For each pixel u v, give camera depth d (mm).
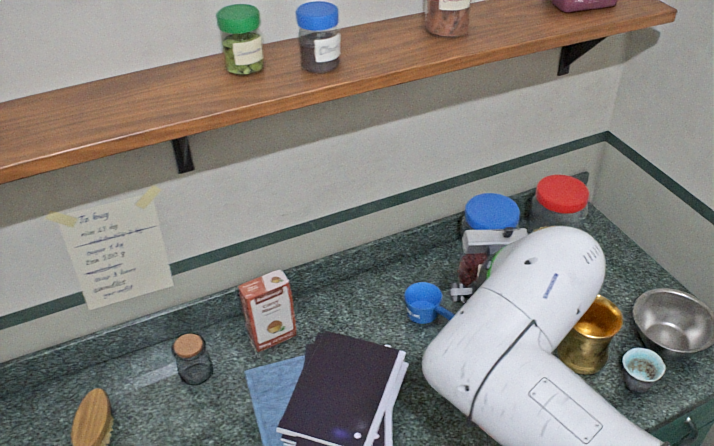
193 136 1056
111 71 932
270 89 910
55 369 1176
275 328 1235
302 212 1256
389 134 1245
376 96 1180
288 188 1208
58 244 1051
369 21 1084
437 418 1150
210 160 1096
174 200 1108
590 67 1393
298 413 1093
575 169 1572
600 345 1175
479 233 951
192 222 1151
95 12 875
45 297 1096
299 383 1140
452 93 1258
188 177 1095
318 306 1340
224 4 954
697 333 1279
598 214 1579
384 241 1389
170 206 1111
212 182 1123
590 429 611
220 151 1096
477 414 669
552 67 1341
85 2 861
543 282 698
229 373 1210
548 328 693
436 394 1188
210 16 955
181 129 852
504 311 689
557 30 1075
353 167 1251
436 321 1317
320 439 1058
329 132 1178
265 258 1280
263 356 1242
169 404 1156
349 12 1058
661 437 1293
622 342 1286
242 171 1139
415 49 1010
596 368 1216
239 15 893
